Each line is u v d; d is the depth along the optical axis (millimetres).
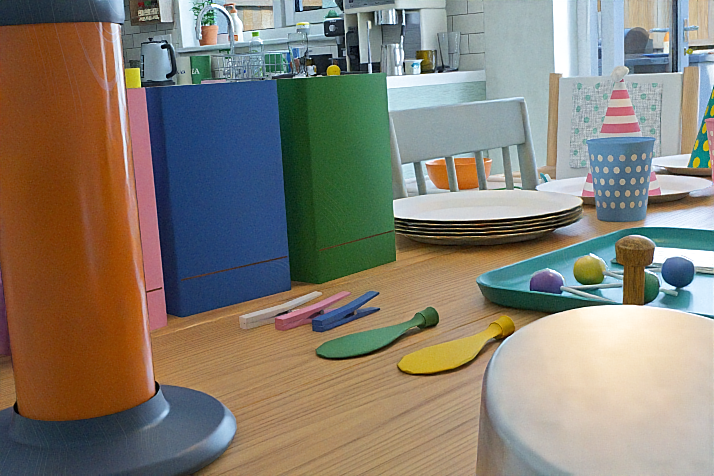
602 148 1103
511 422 219
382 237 950
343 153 897
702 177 1463
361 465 473
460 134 1460
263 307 807
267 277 846
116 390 480
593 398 227
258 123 825
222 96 798
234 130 809
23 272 465
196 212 790
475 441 495
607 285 750
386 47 3409
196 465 469
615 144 1091
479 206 1175
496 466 222
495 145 1525
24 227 460
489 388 231
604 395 228
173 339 724
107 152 466
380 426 523
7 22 440
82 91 454
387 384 592
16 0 437
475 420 524
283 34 4637
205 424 501
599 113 2144
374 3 3566
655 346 246
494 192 1195
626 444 212
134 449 469
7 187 460
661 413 222
